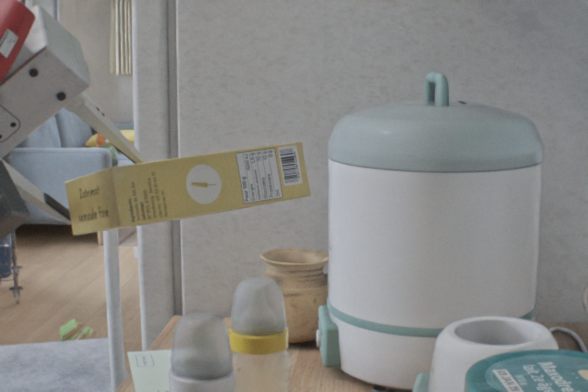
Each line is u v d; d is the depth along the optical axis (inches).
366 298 41.64
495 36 50.51
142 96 53.32
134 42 52.95
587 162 50.99
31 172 232.50
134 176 26.90
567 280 52.17
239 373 44.93
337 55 51.69
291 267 48.13
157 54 52.84
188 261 54.56
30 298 188.82
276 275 48.66
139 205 26.90
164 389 42.66
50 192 232.70
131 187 26.82
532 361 27.25
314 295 48.30
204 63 52.61
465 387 25.97
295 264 47.88
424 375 36.26
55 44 25.19
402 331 40.82
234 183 28.52
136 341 163.00
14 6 22.91
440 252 39.91
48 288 196.39
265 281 49.04
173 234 54.90
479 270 40.17
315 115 52.36
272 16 51.76
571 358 27.35
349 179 41.66
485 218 39.85
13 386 77.81
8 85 24.96
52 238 244.04
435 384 33.92
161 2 52.40
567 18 49.87
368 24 51.22
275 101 52.50
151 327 55.49
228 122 52.99
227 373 31.23
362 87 51.82
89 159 230.19
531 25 50.17
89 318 175.95
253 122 52.83
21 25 22.94
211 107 52.97
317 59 51.85
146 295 55.20
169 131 53.88
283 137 52.77
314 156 52.74
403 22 50.98
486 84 50.99
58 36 25.83
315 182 52.96
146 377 44.16
